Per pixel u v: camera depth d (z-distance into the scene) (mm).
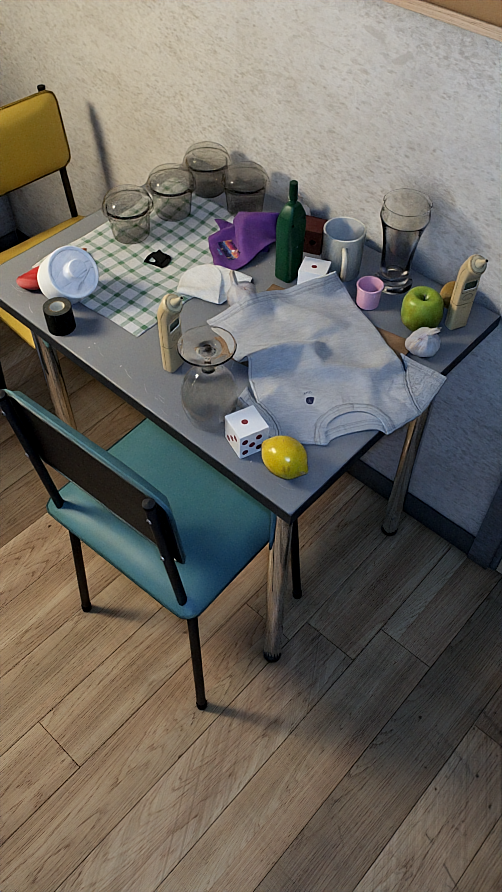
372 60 1282
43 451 1290
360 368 1275
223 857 1488
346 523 1977
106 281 1452
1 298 1420
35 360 2344
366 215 1494
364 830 1519
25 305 1408
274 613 1546
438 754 1613
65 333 1354
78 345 1342
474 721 1658
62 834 1511
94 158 2041
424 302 1323
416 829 1521
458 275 1291
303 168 1537
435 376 1295
